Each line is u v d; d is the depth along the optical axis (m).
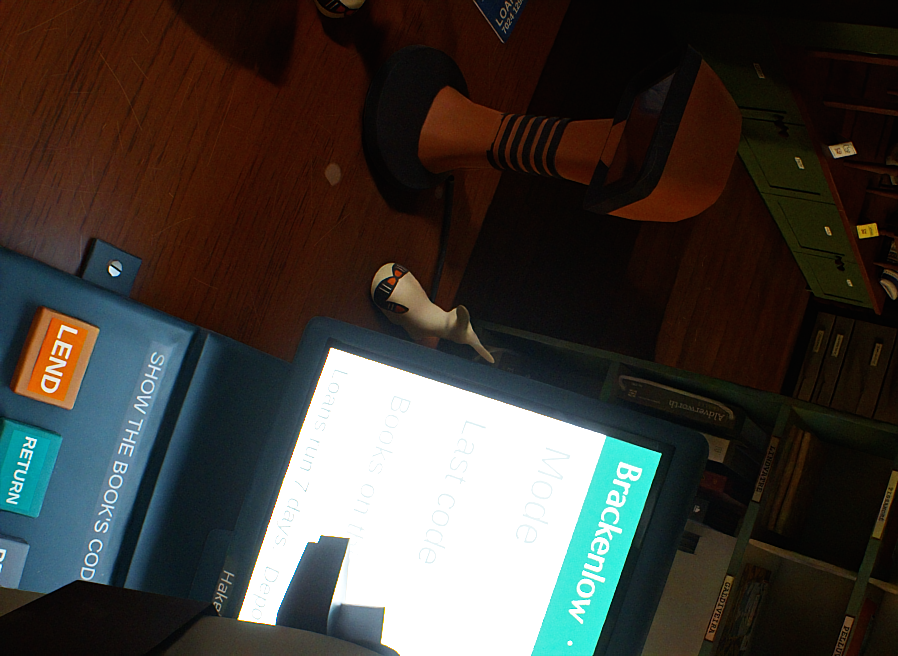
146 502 0.409
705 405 1.851
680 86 0.439
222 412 0.434
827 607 1.943
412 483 0.393
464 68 0.591
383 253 0.576
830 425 1.799
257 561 0.404
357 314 0.570
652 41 2.585
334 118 0.506
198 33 0.409
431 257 0.619
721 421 1.830
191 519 0.433
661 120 0.436
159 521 0.415
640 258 2.892
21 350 0.351
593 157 0.505
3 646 0.057
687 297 3.300
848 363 4.506
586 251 2.587
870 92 3.276
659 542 0.368
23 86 0.339
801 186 3.333
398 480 0.395
